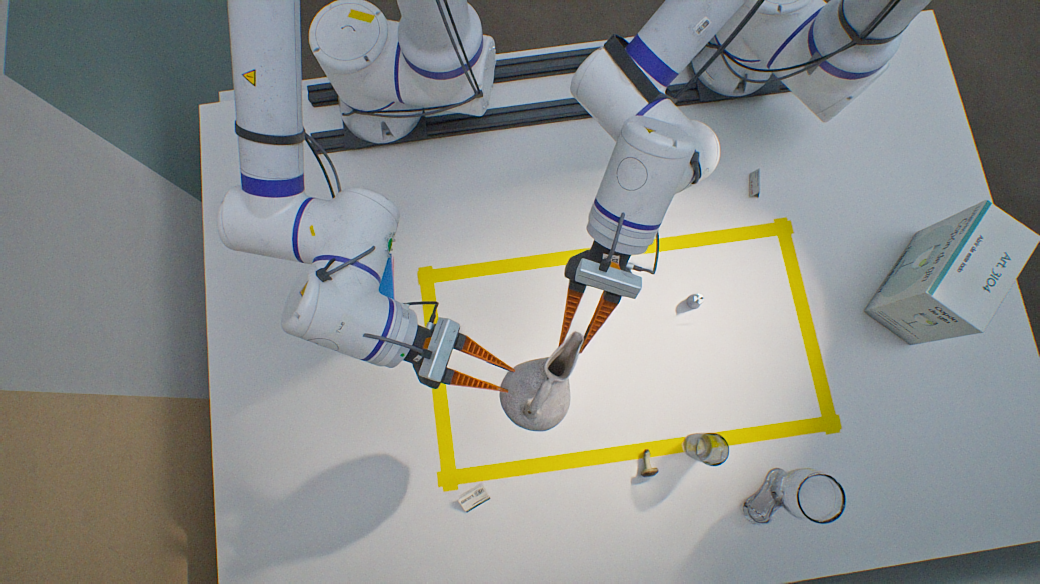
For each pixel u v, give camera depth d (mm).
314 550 1283
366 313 823
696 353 1359
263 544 1286
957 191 1430
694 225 1418
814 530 1284
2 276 935
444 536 1287
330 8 1164
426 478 1311
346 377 1354
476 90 1141
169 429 1328
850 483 1302
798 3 1160
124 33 1342
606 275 818
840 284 1388
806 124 1466
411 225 1423
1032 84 2335
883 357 1355
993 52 2363
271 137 795
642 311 1379
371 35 1152
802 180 1438
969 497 1294
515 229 1419
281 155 815
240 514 1298
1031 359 1351
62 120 1112
